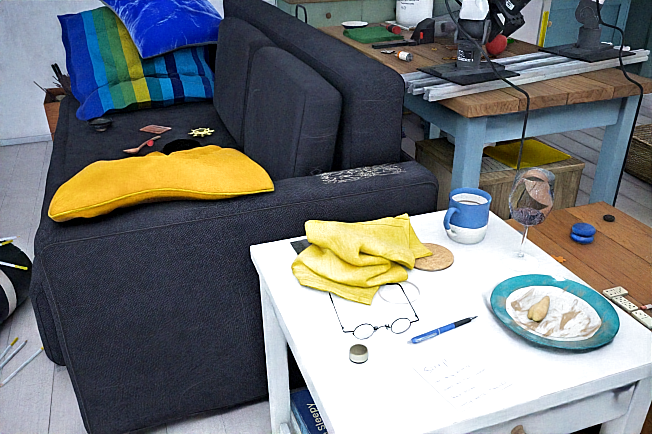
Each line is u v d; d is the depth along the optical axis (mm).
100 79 2463
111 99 2404
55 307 1229
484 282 1063
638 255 1385
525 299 1003
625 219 1545
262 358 1463
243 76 1931
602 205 1618
